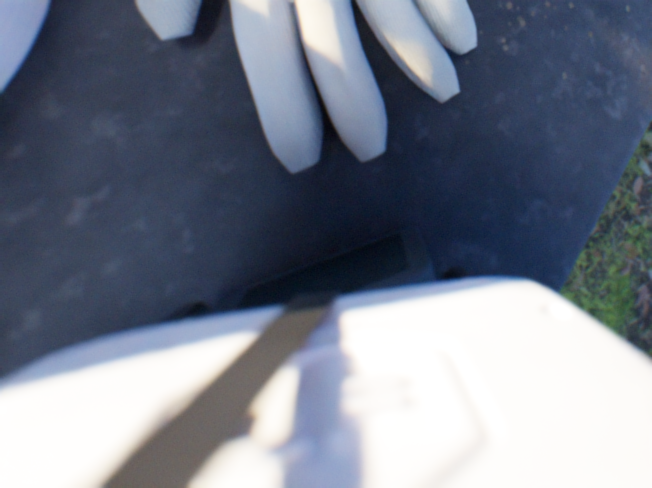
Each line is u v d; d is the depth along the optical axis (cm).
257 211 13.1
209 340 5.5
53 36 13.2
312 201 13.7
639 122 18.8
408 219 14.4
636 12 21.3
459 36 15.7
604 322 60.0
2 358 10.3
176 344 5.5
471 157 15.8
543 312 6.2
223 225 12.7
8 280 10.9
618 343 5.3
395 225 14.2
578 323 5.9
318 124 13.4
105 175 12.3
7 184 11.6
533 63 18.3
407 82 16.2
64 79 12.9
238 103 14.1
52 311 10.9
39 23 13.1
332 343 5.2
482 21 18.3
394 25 15.0
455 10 15.8
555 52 18.8
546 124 17.3
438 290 7.3
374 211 14.1
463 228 14.8
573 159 17.1
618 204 67.7
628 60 19.9
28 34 12.8
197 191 12.8
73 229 11.6
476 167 15.8
